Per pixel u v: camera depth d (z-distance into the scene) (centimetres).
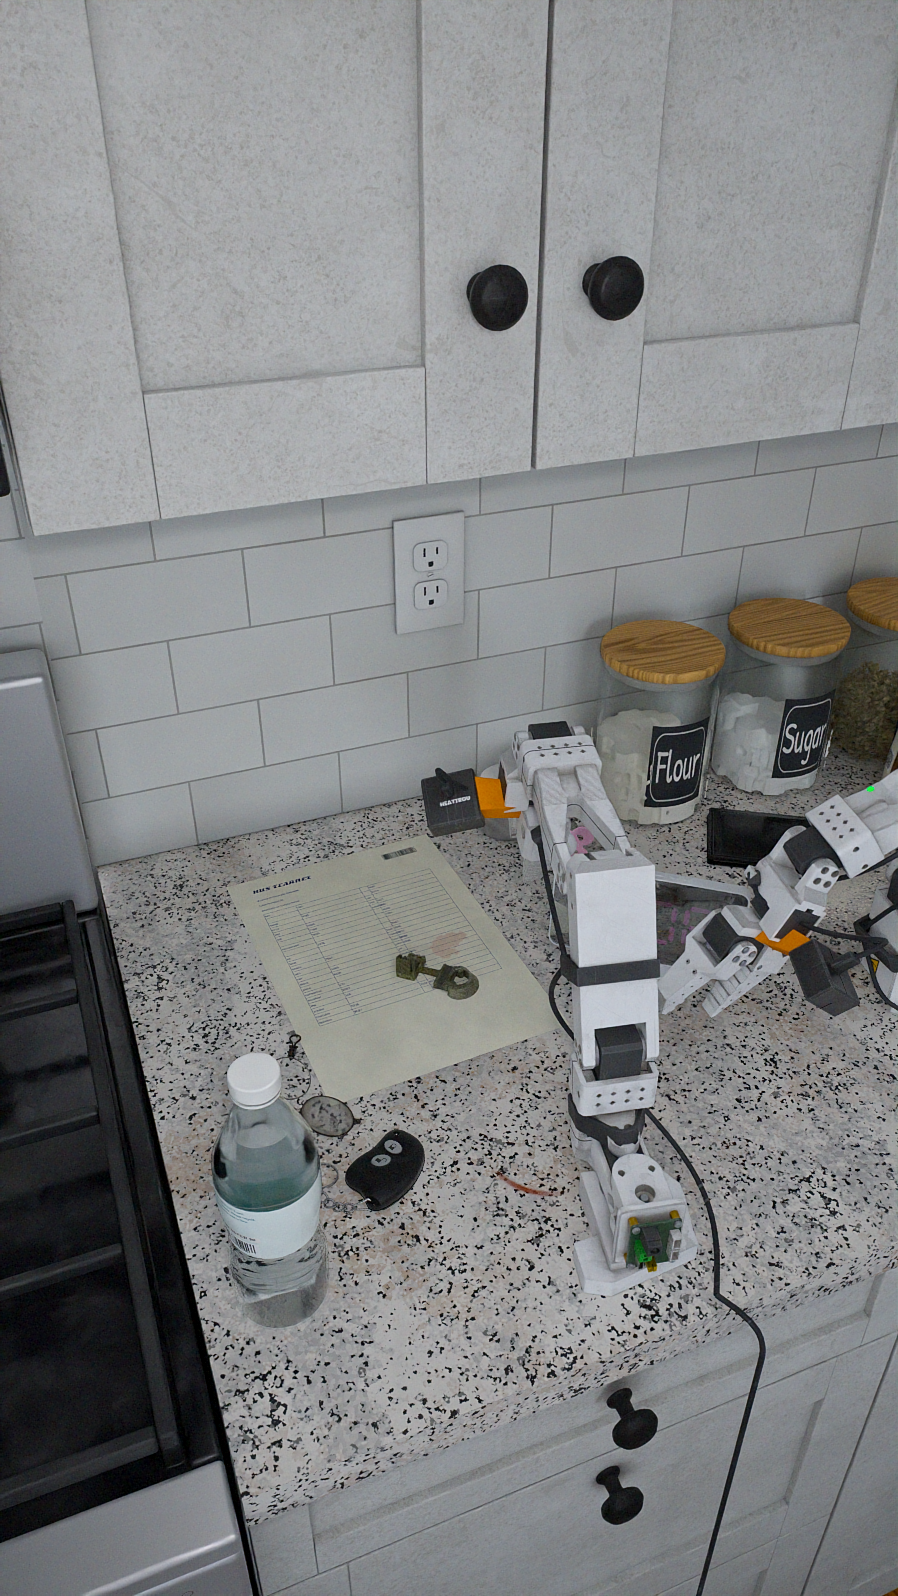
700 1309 75.3
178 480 65.3
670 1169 84.4
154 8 54.2
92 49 53.6
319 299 63.7
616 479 113.1
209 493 66.3
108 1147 82.4
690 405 74.8
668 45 62.7
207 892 111.2
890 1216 81.1
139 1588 63.0
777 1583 116.6
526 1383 71.2
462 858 115.6
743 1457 98.5
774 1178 83.8
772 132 68.1
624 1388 81.8
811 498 123.0
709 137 66.9
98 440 62.6
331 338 65.0
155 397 62.5
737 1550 107.5
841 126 69.5
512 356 68.6
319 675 112.3
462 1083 91.3
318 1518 77.2
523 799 89.1
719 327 73.5
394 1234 80.0
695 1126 87.7
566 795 81.3
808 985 82.2
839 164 70.7
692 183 68.0
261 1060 65.8
